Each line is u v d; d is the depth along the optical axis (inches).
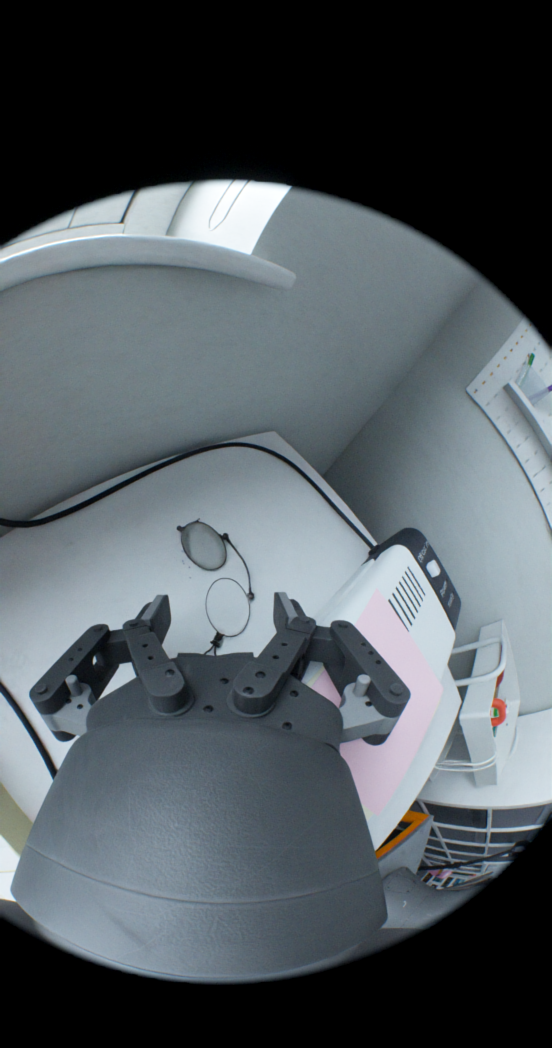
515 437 8.11
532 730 9.52
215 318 5.00
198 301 4.10
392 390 16.79
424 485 20.30
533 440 6.27
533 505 9.58
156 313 3.99
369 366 11.36
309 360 8.97
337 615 6.29
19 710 5.09
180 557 8.51
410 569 7.36
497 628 16.07
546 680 10.10
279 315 5.64
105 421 6.76
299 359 8.65
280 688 2.97
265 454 11.94
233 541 9.33
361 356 9.95
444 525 20.38
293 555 9.89
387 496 24.89
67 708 2.89
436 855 17.93
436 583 7.73
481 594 18.95
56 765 4.95
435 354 10.32
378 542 29.13
